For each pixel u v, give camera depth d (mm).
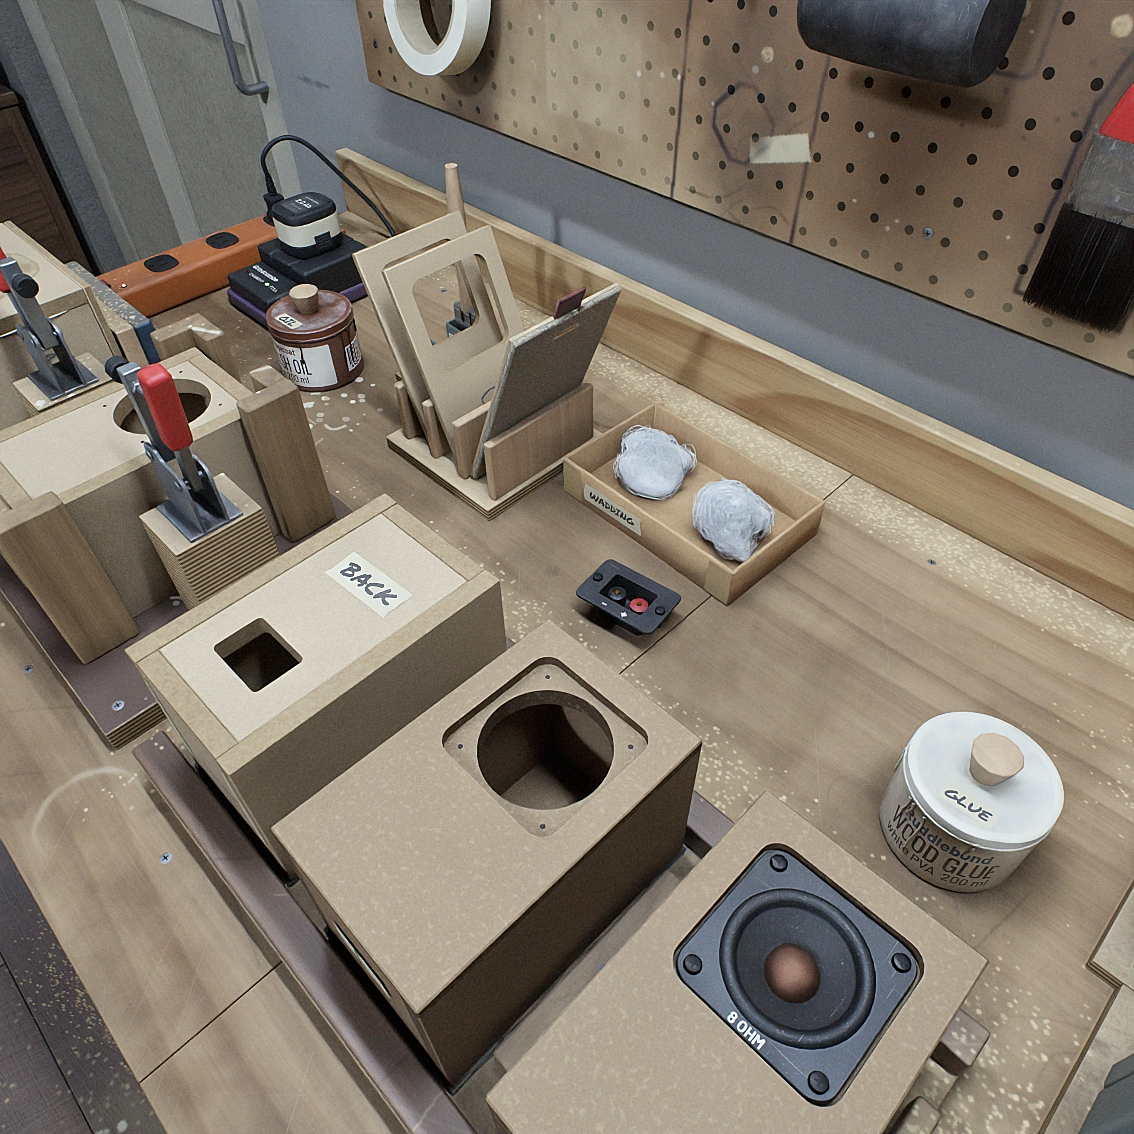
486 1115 378
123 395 569
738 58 573
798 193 594
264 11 992
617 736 386
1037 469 582
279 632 423
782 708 536
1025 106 468
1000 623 580
